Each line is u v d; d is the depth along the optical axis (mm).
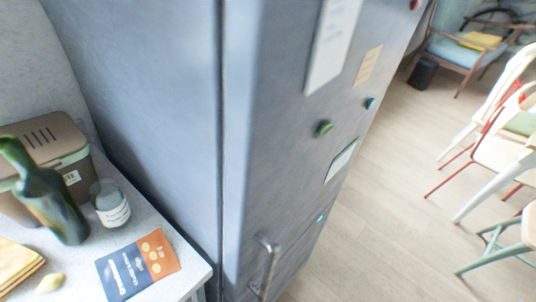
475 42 2842
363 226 1908
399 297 1604
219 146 452
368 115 831
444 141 2619
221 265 759
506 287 1731
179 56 395
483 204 2139
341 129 691
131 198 836
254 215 545
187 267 712
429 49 3197
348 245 1801
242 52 308
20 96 769
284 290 1574
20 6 691
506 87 2179
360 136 904
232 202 504
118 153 883
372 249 1796
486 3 4070
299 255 1266
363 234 1865
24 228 747
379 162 2348
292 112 430
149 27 411
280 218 700
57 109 848
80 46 650
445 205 2096
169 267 703
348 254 1758
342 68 488
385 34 564
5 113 769
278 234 770
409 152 2469
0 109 759
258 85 326
